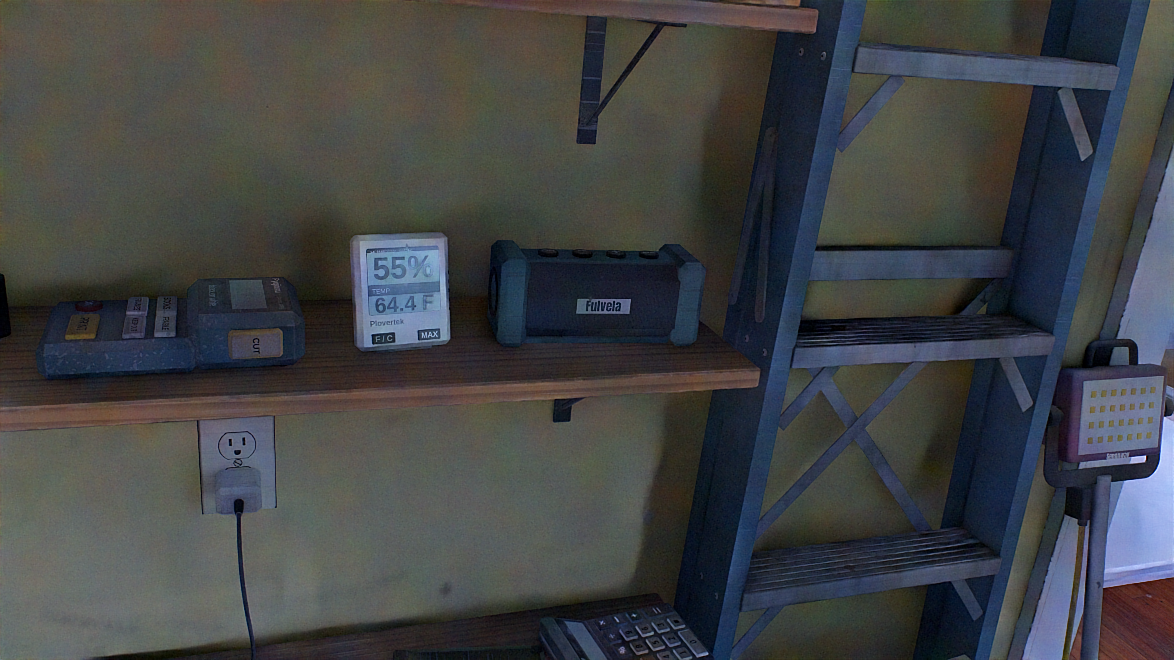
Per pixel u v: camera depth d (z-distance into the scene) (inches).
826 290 44.67
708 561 44.11
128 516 37.50
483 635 42.23
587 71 37.09
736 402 41.72
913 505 50.03
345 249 36.62
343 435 39.27
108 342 28.33
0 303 30.08
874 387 47.69
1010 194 45.49
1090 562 50.33
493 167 37.40
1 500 35.69
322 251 36.36
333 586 41.58
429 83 35.49
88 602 38.19
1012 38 43.17
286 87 33.93
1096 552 50.08
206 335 29.07
